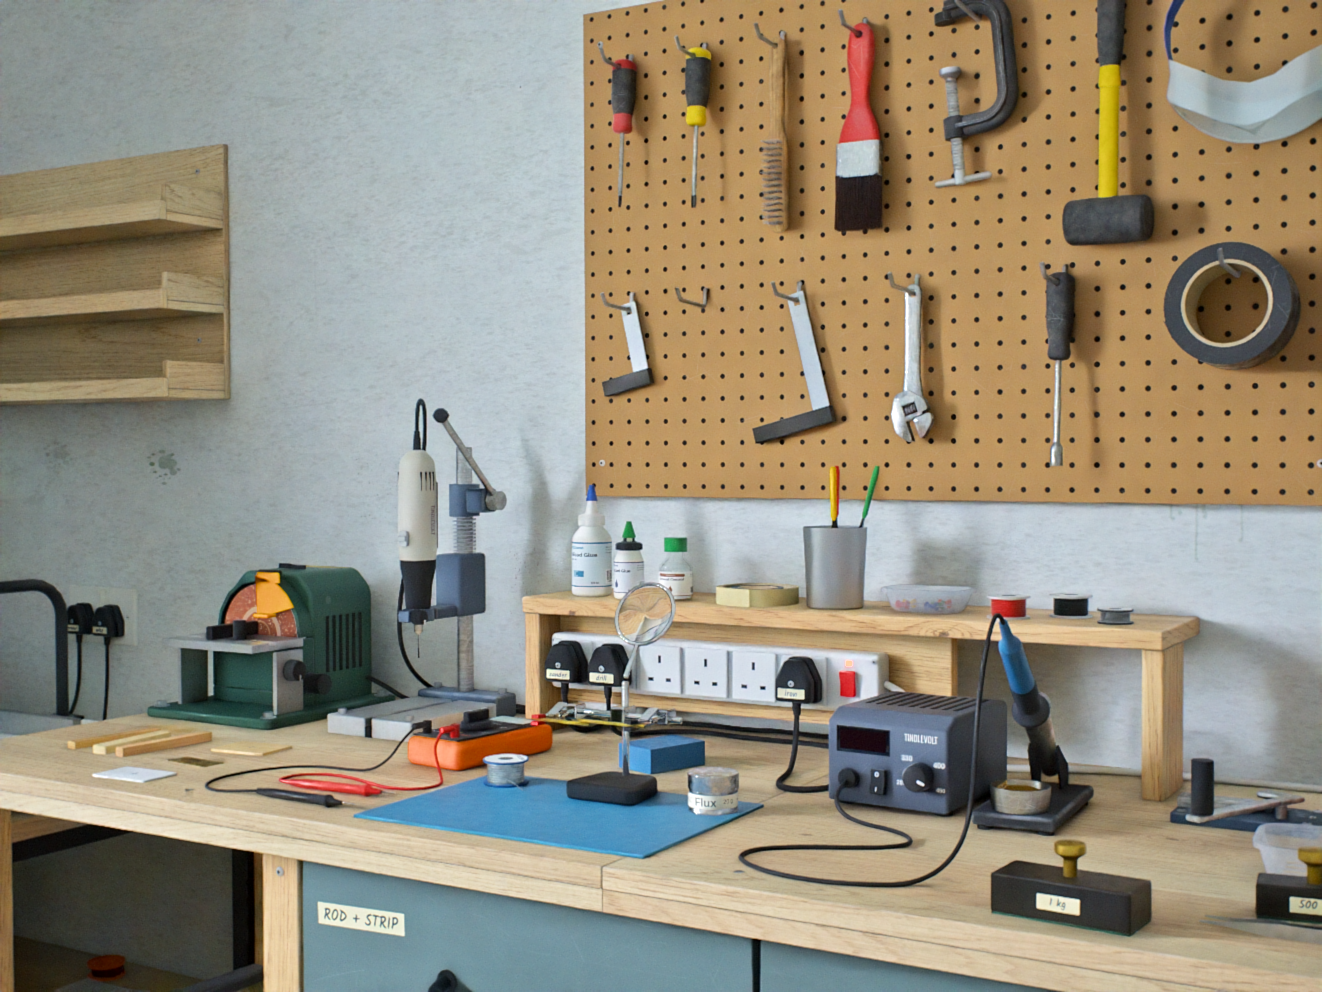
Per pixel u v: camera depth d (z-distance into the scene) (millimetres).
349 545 2170
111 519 2414
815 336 1780
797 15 1782
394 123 2113
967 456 1692
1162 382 1586
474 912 1355
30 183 2474
